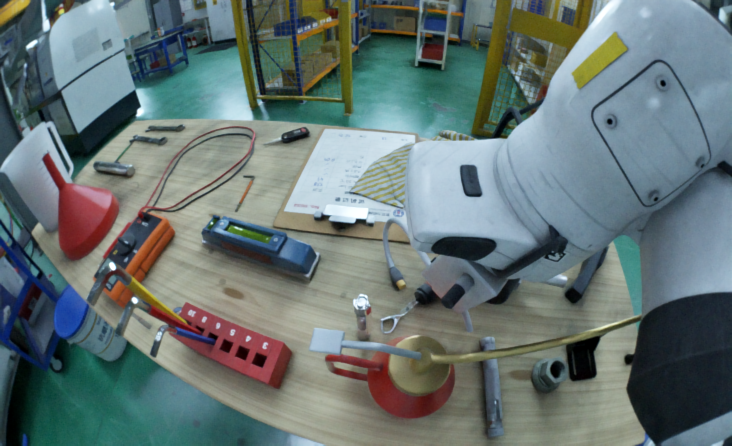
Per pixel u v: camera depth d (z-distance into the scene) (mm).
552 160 108
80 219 349
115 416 660
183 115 2610
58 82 1379
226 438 752
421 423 246
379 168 529
